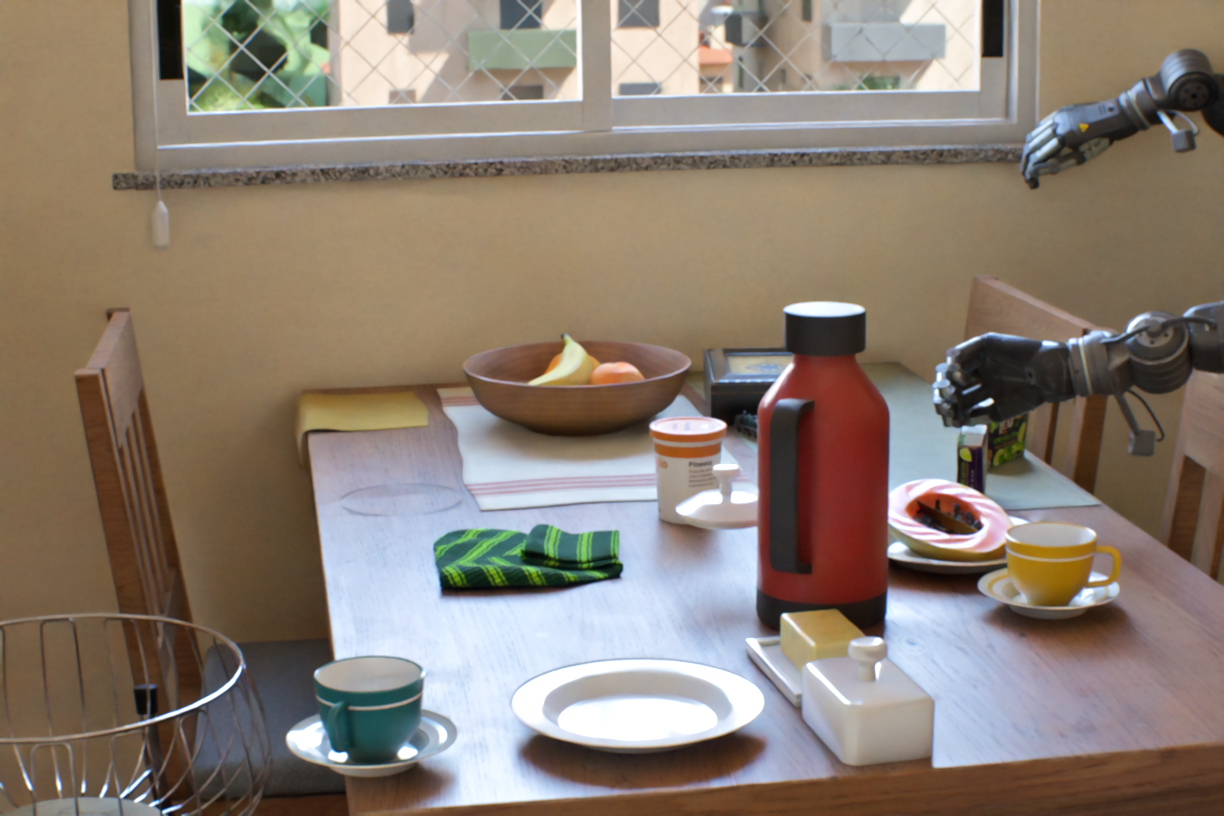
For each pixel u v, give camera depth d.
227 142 2.775
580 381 2.533
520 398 2.476
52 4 2.678
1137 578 1.965
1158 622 1.841
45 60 2.693
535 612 1.902
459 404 2.712
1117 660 1.749
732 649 1.798
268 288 2.803
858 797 1.530
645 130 2.864
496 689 1.713
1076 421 2.426
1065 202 2.942
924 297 2.942
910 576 1.986
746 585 1.969
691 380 2.834
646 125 2.884
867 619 1.831
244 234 2.782
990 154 2.886
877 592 1.836
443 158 2.813
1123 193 2.952
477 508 2.240
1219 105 2.731
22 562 2.835
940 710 1.649
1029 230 2.944
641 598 1.937
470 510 2.233
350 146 2.791
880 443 1.806
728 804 1.516
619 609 1.907
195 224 2.770
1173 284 2.994
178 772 2.361
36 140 2.714
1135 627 1.830
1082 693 1.677
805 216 2.891
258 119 2.774
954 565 1.971
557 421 2.481
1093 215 2.953
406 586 1.981
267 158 2.778
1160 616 1.857
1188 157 2.955
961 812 1.599
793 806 1.524
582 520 2.190
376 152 2.798
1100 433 2.417
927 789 1.537
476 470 2.388
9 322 2.761
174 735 2.171
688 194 2.860
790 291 2.911
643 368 2.673
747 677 1.731
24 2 2.672
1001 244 2.942
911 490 2.071
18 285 2.752
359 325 2.833
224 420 2.834
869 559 1.820
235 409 2.833
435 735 1.573
